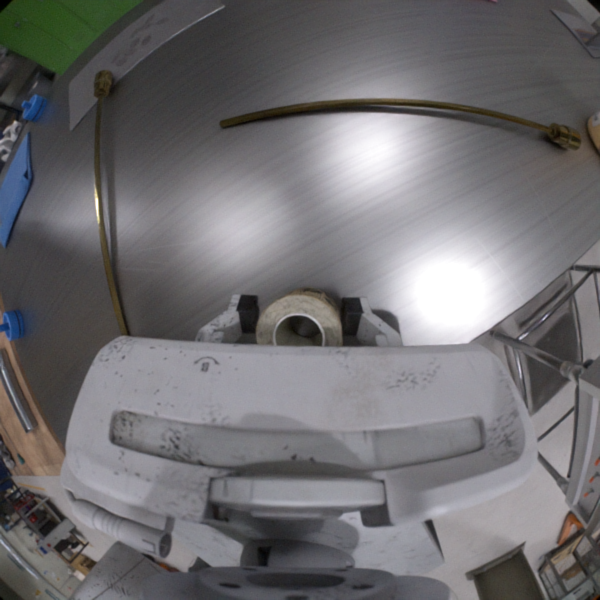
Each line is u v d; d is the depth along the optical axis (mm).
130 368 90
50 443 330
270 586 51
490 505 1111
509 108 132
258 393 86
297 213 176
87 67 172
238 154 175
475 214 157
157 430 73
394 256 171
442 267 167
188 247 191
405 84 147
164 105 174
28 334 252
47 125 198
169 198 187
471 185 154
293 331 187
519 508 1086
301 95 160
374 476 63
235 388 87
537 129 123
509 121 135
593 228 132
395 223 168
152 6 148
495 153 145
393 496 57
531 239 151
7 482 577
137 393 81
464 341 172
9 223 220
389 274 174
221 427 77
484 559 1216
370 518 73
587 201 129
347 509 63
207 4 143
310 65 154
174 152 180
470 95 138
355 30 140
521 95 125
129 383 84
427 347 104
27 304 243
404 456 69
